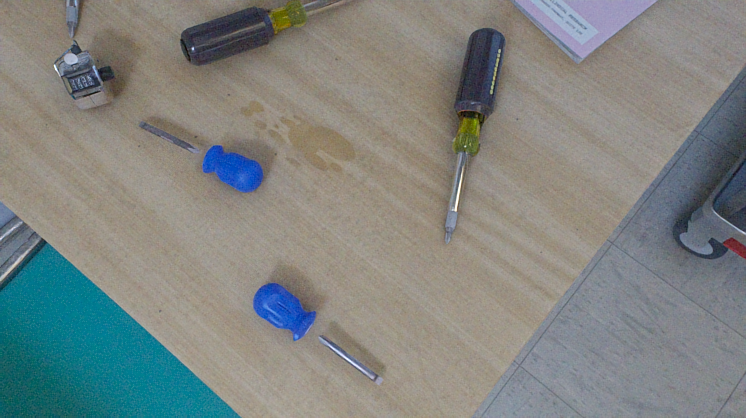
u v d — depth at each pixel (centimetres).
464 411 54.0
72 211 58.9
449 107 62.5
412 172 60.4
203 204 59.3
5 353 85.8
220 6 65.7
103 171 60.2
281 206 59.3
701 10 66.0
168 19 65.2
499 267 57.7
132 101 62.4
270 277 57.2
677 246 135.8
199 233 58.4
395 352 55.4
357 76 63.5
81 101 59.2
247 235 58.4
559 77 63.6
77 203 59.2
